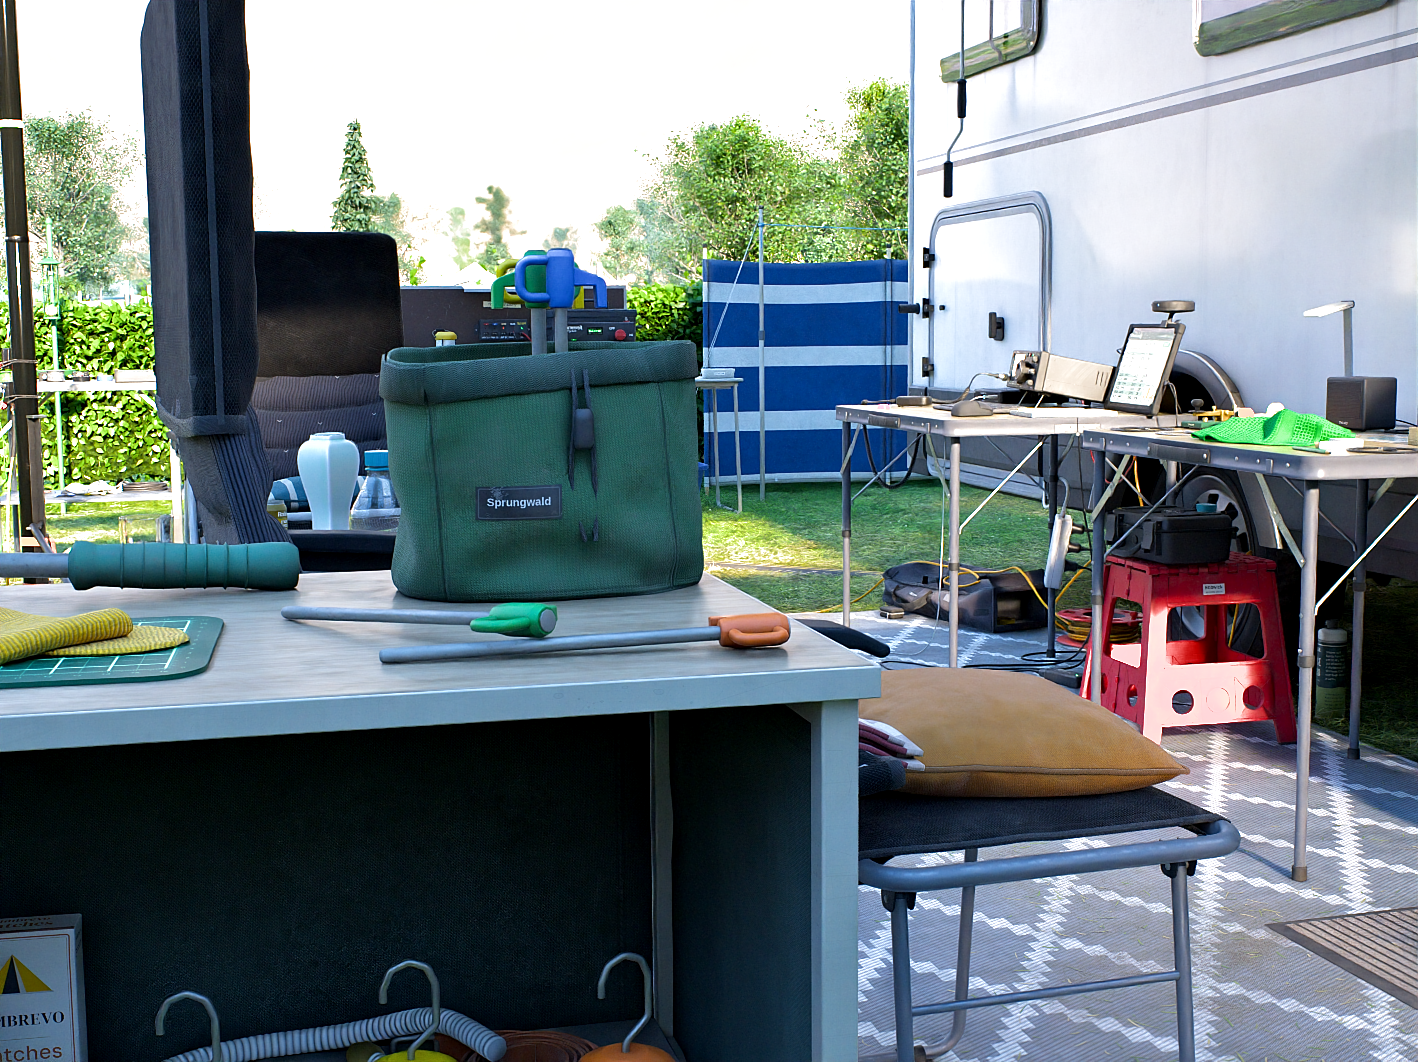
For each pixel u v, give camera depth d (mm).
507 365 1012
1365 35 3633
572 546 1037
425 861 1194
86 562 1045
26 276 5017
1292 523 3928
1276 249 3979
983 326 5585
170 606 1028
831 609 5626
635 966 1236
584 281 1049
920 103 6069
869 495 9241
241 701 765
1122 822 1714
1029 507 8580
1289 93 3907
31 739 743
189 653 862
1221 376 4192
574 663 842
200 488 1492
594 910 1225
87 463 9078
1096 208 4825
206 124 1284
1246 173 4088
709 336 9338
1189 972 1733
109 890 1146
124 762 1138
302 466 3589
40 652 848
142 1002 1158
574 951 1225
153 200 1751
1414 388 3520
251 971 1173
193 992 875
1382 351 3616
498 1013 1217
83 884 1142
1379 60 3590
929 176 6013
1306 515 2785
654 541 1056
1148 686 3693
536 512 1021
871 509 8541
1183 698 4253
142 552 1058
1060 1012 2311
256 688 789
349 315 4482
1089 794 1761
